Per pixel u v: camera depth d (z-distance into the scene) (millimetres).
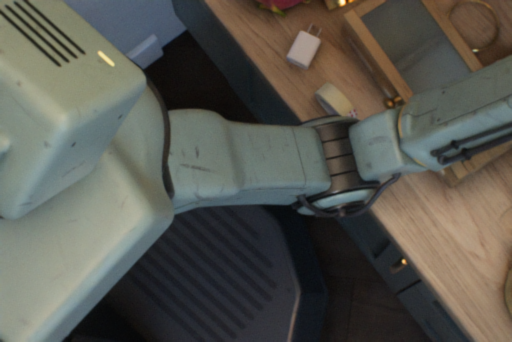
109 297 2090
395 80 1400
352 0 1497
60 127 650
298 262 2117
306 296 2102
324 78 1483
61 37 694
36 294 810
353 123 1322
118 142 842
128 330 1912
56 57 679
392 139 1271
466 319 1433
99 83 683
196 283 2096
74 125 655
